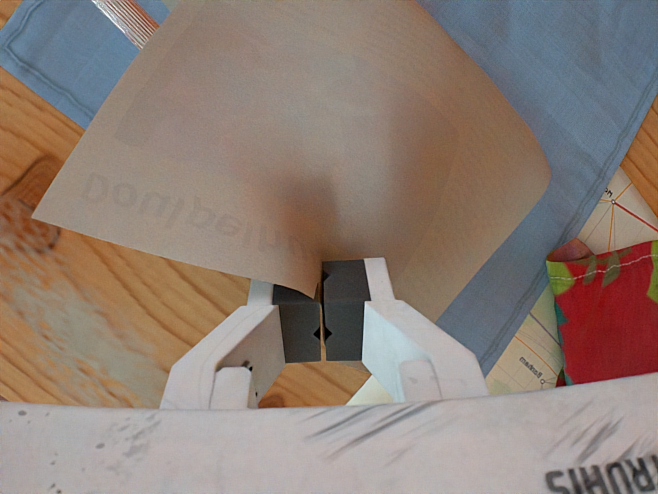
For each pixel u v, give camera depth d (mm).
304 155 106
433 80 127
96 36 148
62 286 158
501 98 150
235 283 169
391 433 51
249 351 79
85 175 85
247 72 109
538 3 174
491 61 173
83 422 52
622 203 193
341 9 124
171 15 108
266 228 90
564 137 183
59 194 81
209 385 67
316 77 114
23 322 157
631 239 196
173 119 98
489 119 142
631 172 192
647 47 186
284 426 52
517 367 193
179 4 110
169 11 151
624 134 188
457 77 134
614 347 193
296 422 53
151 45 103
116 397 166
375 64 120
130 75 99
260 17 116
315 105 110
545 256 188
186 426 52
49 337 159
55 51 146
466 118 134
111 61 150
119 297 162
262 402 176
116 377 165
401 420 53
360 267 95
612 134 186
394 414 54
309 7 121
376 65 120
